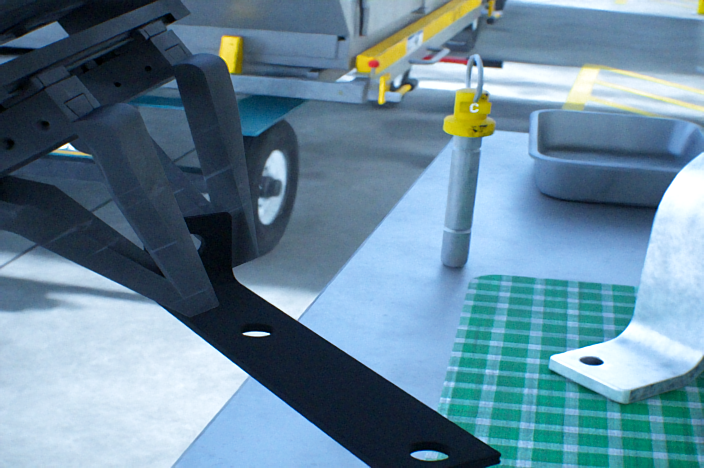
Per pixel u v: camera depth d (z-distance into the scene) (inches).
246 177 15.26
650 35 274.98
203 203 15.31
